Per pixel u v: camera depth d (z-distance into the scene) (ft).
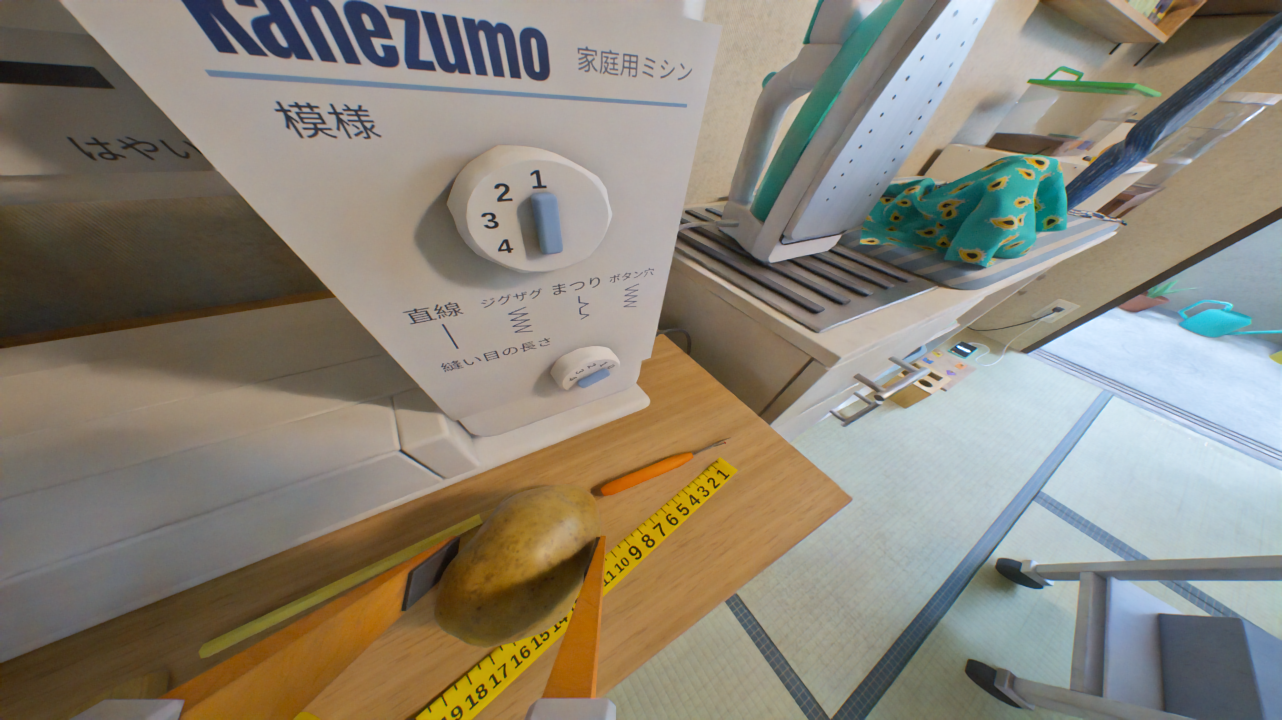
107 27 0.167
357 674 0.470
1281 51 2.709
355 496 0.521
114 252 0.930
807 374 0.923
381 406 0.546
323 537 0.598
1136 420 3.857
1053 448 3.424
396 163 0.263
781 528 0.675
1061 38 2.264
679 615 0.551
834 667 1.967
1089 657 1.655
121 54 0.174
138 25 0.170
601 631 0.528
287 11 0.187
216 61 0.189
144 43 0.174
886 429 3.443
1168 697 1.511
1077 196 1.487
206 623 0.498
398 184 0.274
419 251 0.323
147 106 0.240
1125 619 1.753
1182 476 3.277
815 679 1.920
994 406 3.848
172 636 0.485
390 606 0.371
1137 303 6.031
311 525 0.525
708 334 1.227
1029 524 2.760
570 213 0.328
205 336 0.640
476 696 0.461
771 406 1.111
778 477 0.764
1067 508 2.903
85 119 0.233
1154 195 3.434
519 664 0.490
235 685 0.231
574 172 0.299
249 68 0.196
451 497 0.670
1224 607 2.389
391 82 0.228
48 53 0.209
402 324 0.377
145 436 0.474
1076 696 1.555
